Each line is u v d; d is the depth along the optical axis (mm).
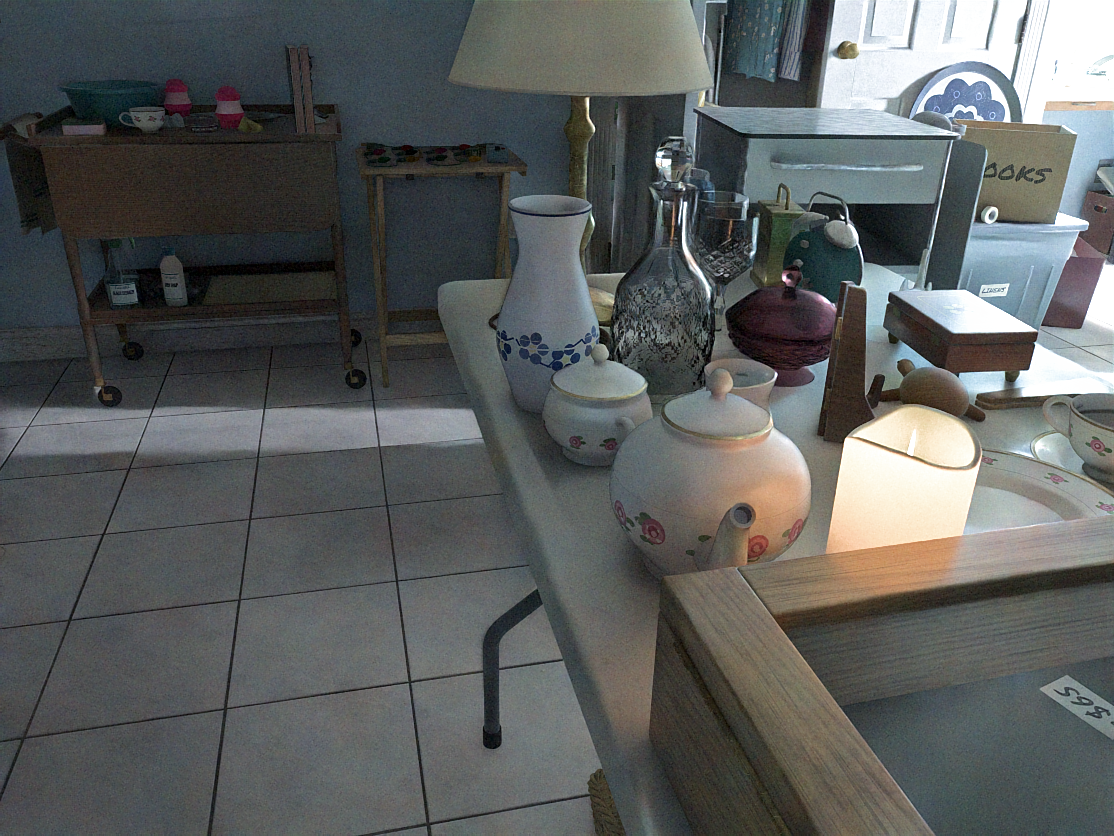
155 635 1711
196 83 2721
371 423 2562
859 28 3133
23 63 2595
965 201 1945
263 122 2574
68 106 2591
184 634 1716
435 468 2330
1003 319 1001
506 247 2882
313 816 1347
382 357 2790
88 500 2149
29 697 1556
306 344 3112
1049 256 3103
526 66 942
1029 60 3319
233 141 2361
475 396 963
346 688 1594
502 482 827
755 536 583
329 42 2760
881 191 1856
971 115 3340
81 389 2728
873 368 1027
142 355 2941
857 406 834
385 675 1627
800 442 852
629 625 600
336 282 2859
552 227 814
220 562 1931
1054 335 3371
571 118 1084
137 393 2711
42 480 2229
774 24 3320
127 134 2327
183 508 2126
